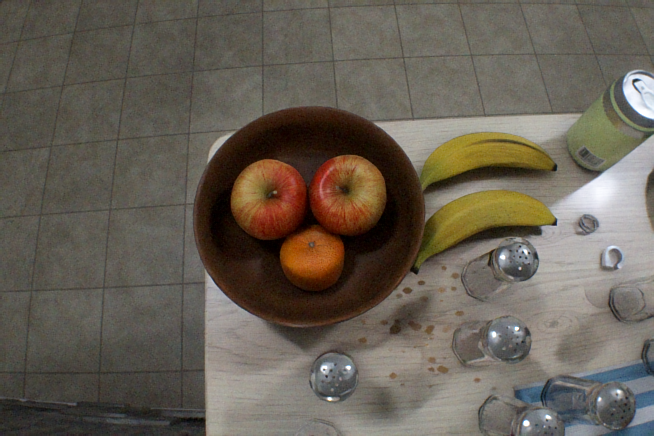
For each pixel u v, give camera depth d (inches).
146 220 49.16
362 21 58.19
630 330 17.19
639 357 16.82
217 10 58.88
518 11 59.14
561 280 17.90
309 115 17.38
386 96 54.37
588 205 18.97
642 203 19.01
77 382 43.38
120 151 51.95
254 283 16.92
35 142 52.43
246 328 17.28
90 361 44.11
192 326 45.46
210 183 16.56
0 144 52.39
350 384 12.97
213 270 15.23
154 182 50.65
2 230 48.68
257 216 15.37
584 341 17.08
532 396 16.35
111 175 50.94
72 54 56.78
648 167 19.60
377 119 53.32
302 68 55.68
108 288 46.64
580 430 15.89
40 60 56.57
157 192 50.25
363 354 16.98
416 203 16.22
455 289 17.79
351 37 57.30
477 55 56.52
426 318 17.43
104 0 59.87
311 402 16.40
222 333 17.21
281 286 17.15
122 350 44.55
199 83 55.00
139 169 51.18
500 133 18.95
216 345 17.06
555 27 58.34
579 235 18.52
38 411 37.01
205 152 51.88
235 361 16.87
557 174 19.44
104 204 49.77
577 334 17.17
